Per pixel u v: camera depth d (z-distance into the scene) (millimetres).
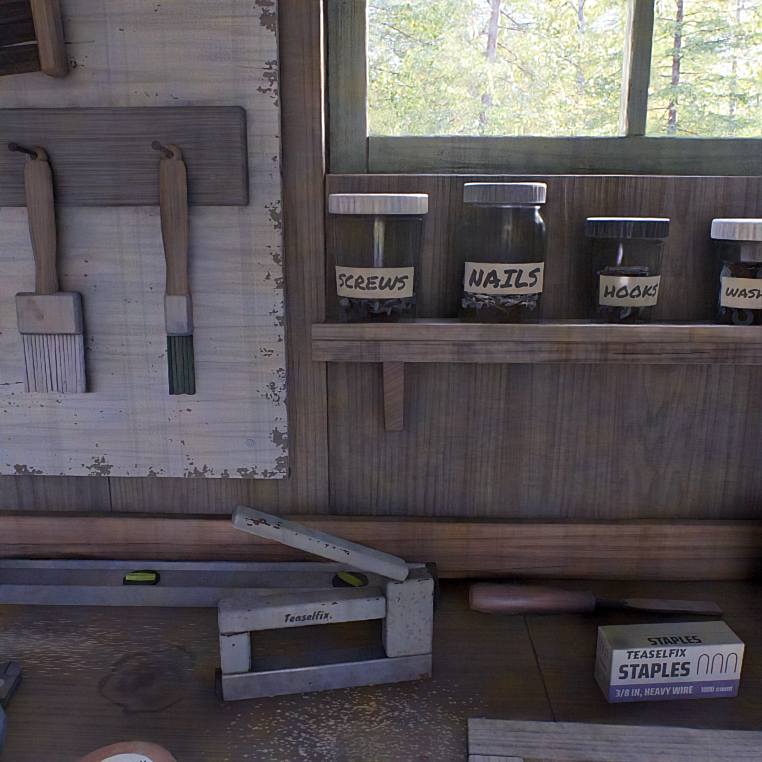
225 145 680
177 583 758
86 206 700
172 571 782
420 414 773
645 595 760
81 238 724
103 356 752
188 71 684
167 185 664
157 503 806
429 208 723
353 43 731
